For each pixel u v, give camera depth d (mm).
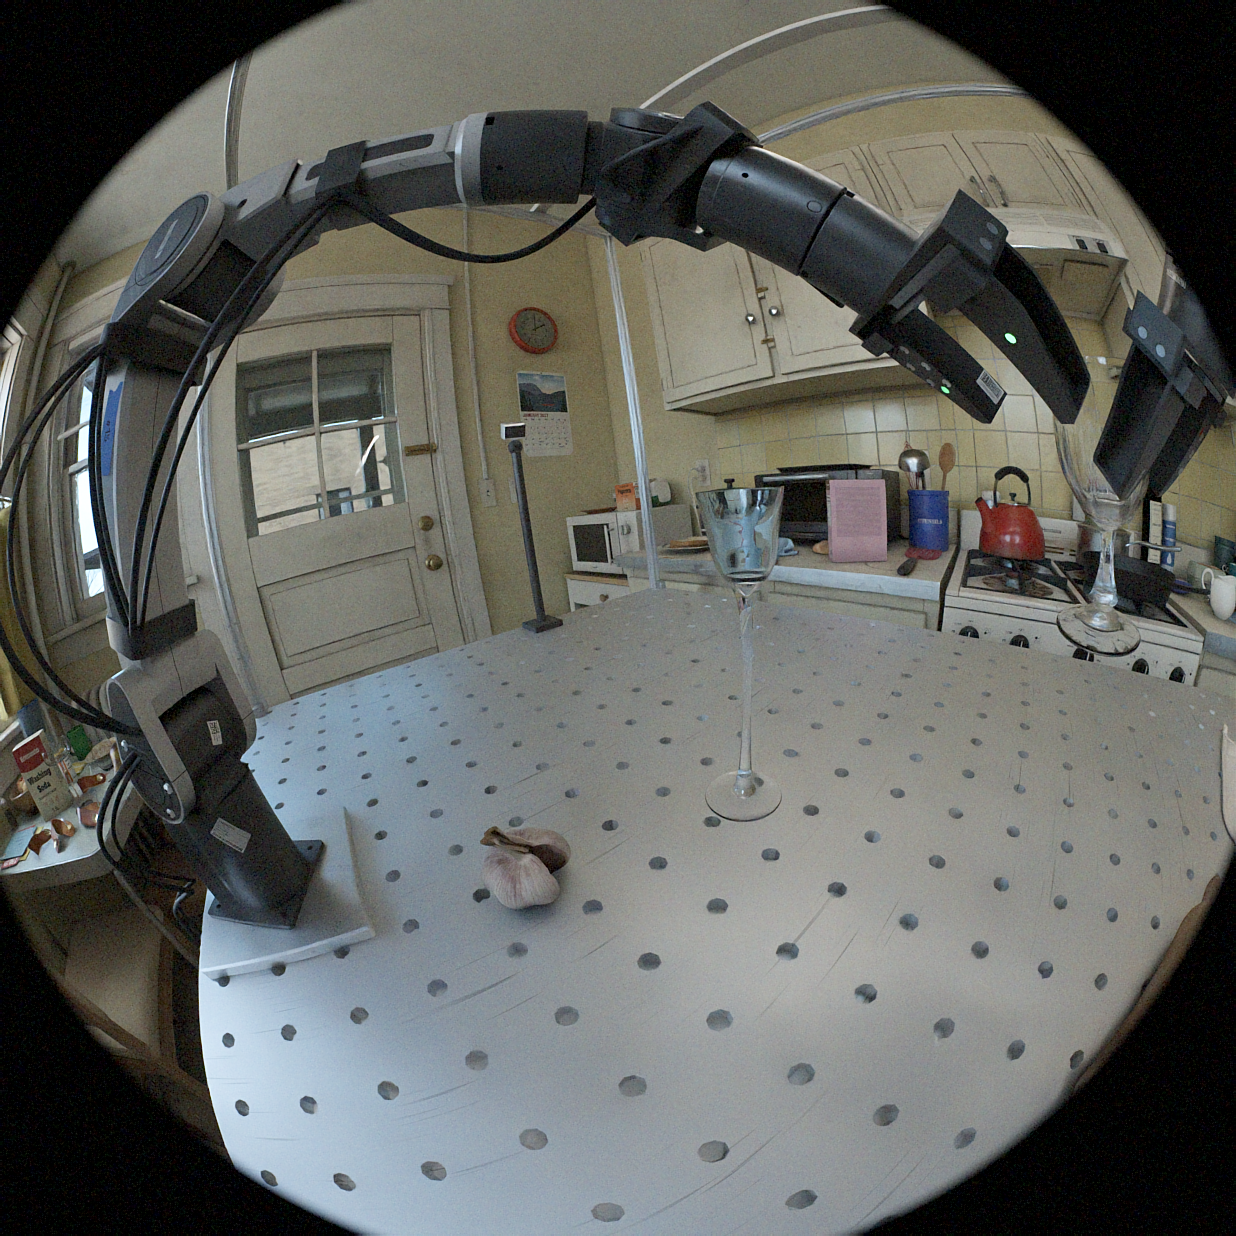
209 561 938
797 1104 65
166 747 116
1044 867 117
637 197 120
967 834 176
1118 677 224
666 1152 55
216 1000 78
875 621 573
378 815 288
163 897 381
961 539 883
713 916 184
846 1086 65
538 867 199
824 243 103
